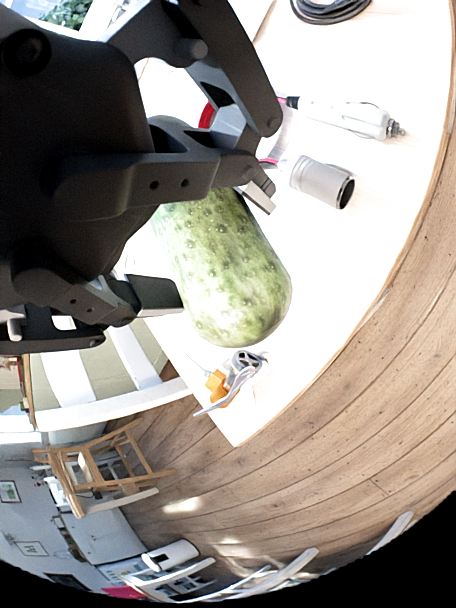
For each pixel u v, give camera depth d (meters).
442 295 0.451
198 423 1.152
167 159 0.060
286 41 0.187
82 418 0.287
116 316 0.098
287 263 0.174
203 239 0.110
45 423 0.256
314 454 0.610
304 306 0.157
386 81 0.118
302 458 0.640
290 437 0.724
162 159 0.059
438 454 0.215
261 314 0.095
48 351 0.088
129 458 1.721
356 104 0.123
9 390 1.289
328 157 0.156
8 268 0.056
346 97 0.144
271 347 0.170
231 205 0.116
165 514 1.153
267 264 0.105
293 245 0.172
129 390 1.365
